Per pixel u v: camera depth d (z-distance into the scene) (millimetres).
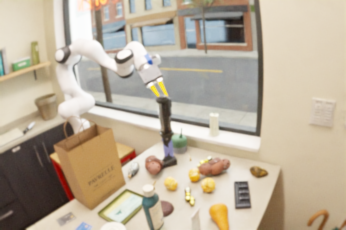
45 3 1677
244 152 1025
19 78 1684
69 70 1212
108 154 806
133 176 963
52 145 1686
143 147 1446
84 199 728
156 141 1352
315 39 662
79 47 1121
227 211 653
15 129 1569
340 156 723
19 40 1596
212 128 1108
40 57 1855
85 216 705
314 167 820
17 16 1498
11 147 1330
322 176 802
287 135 867
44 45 1866
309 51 695
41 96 1820
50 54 1854
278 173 860
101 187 783
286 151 891
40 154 1579
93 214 720
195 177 873
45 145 1622
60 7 1651
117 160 851
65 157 682
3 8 1326
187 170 981
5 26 1412
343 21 554
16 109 1696
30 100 1831
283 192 957
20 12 1513
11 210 1268
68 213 709
